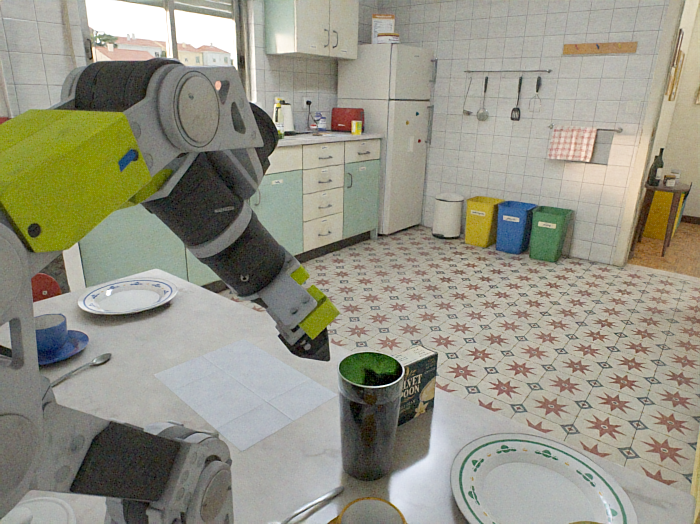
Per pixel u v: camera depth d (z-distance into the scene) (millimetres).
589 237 3690
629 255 3822
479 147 4066
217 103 292
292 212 3215
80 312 932
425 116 4184
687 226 4863
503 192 4031
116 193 236
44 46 2380
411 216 4386
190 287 1066
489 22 3762
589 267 3569
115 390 692
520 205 3943
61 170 205
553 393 2014
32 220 196
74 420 236
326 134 3564
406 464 567
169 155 273
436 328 2560
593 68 3393
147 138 255
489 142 4001
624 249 3545
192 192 318
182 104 260
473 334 2505
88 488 245
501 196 4051
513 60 3720
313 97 3955
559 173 3713
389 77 3747
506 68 3768
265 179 2959
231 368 756
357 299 2901
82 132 219
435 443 603
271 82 3572
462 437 615
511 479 541
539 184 3829
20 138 222
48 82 2430
